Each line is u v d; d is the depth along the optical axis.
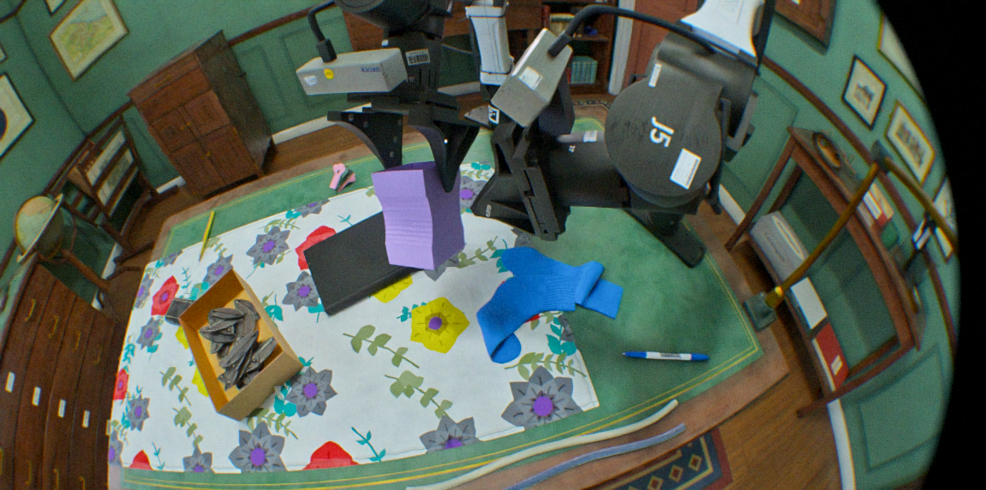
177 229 0.746
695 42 0.115
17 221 0.891
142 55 1.413
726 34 0.112
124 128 1.714
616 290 0.453
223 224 0.705
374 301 0.517
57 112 1.288
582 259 0.495
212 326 0.503
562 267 0.490
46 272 0.881
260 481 0.389
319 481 0.383
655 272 0.457
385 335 0.482
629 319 0.427
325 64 0.207
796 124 0.670
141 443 0.436
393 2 0.178
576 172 0.198
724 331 0.378
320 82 0.220
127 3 1.032
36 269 0.818
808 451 0.614
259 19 1.545
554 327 0.444
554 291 0.468
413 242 0.350
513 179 0.251
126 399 0.490
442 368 0.442
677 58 0.130
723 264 0.436
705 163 0.099
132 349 0.556
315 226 0.632
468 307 0.484
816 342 0.664
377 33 1.293
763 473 0.683
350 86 0.212
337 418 0.426
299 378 0.467
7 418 0.507
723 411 0.321
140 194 2.365
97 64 1.269
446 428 0.398
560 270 0.488
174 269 0.658
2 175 0.851
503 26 0.450
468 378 0.428
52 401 0.787
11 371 0.595
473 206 0.313
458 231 0.380
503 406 0.400
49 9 0.626
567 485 0.333
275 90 2.024
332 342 0.490
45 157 1.253
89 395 1.022
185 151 1.611
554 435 0.369
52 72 1.062
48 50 0.894
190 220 0.752
